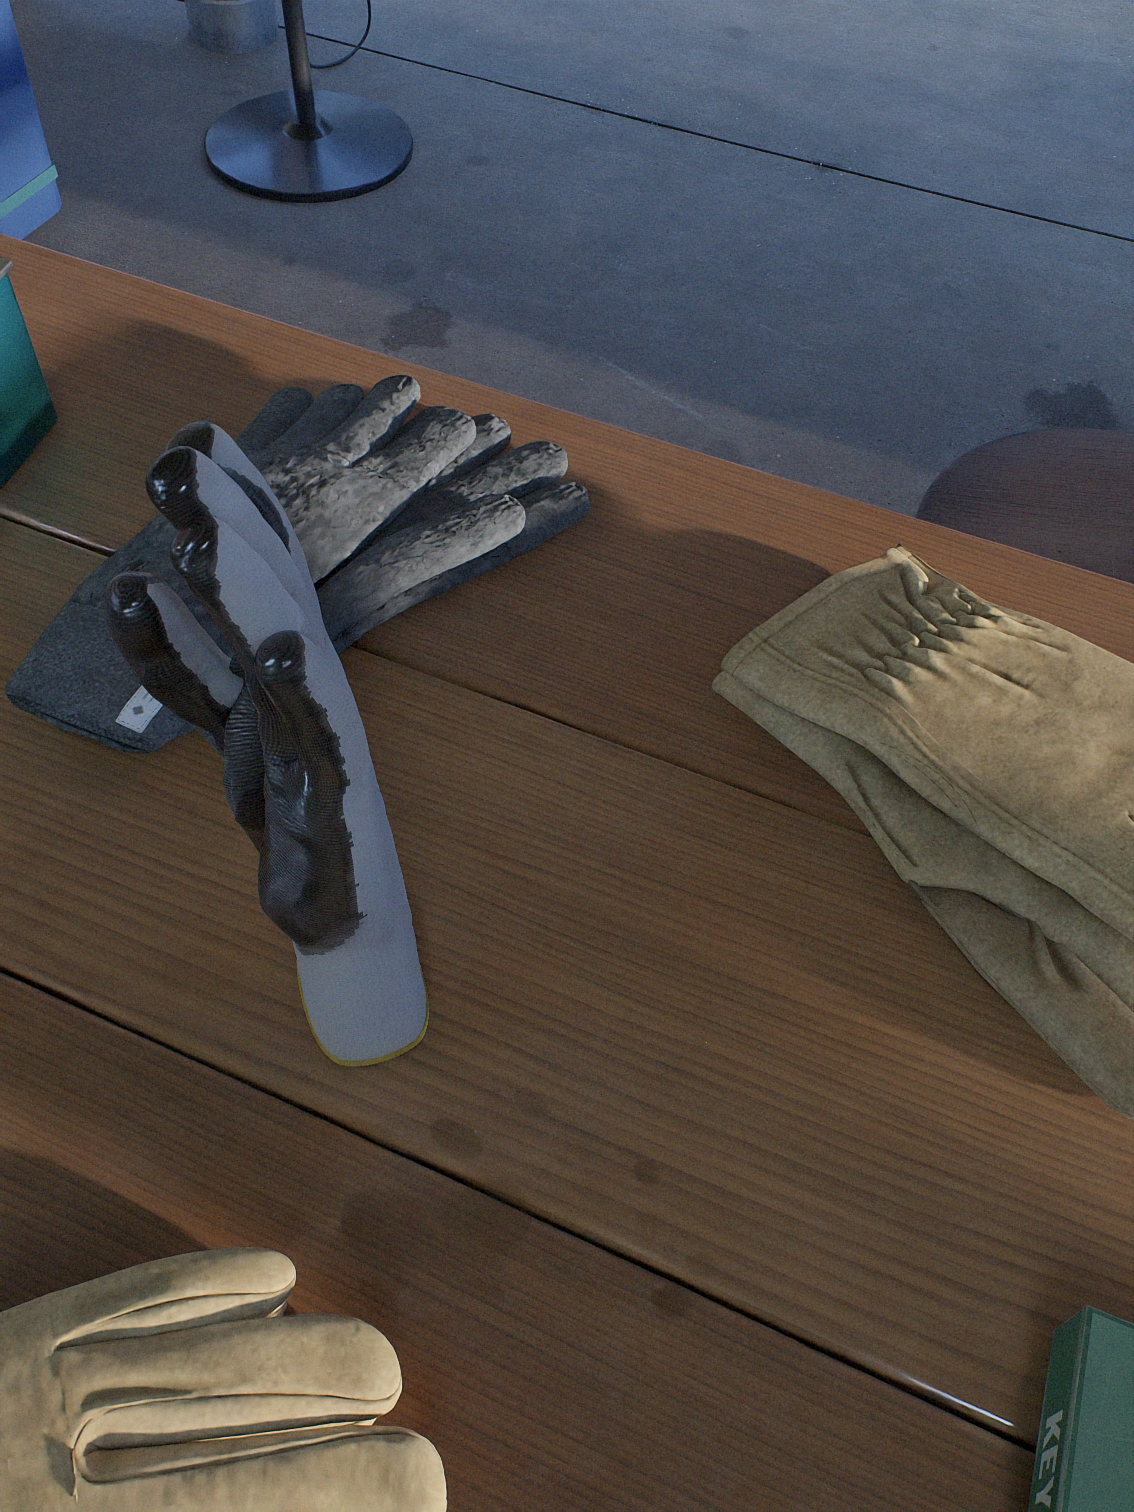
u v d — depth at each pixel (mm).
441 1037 469
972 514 1045
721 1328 412
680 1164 444
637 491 655
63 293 740
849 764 536
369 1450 353
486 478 637
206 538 292
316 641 322
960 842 512
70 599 564
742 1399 399
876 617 557
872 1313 417
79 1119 446
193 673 367
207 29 2835
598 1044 470
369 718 559
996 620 548
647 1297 417
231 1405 355
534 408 693
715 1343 409
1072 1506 359
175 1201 430
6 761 538
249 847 516
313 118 2582
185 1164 437
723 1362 406
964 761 502
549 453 650
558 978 485
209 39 2851
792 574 622
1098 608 615
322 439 630
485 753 550
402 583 576
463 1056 465
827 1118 456
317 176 2527
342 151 2573
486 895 507
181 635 358
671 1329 411
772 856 523
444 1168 443
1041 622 553
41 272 752
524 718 562
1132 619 612
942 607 556
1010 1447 395
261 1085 459
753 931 501
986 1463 392
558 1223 434
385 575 574
